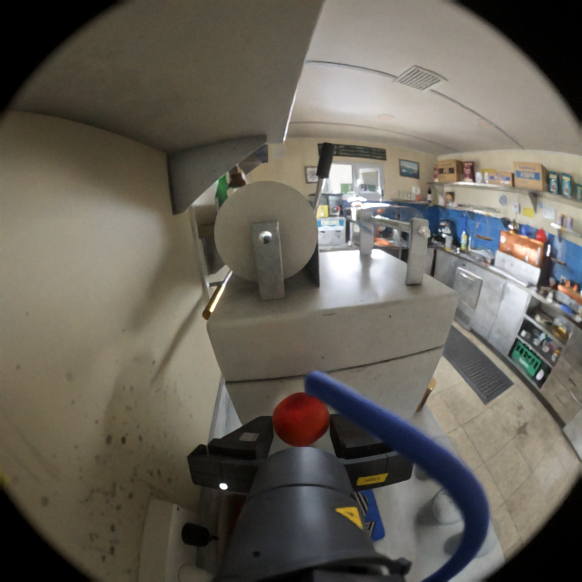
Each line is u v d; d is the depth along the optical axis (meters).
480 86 0.417
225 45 0.074
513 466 0.511
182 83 0.113
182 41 0.054
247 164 0.960
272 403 0.269
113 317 0.196
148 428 0.214
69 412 0.098
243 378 0.244
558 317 0.882
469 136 1.274
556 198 0.603
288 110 0.227
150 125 0.178
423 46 0.332
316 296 0.248
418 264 0.244
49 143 0.061
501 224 1.643
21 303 0.067
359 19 0.277
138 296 0.255
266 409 0.274
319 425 0.165
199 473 0.099
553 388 0.639
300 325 0.217
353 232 2.586
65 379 0.106
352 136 2.245
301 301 0.239
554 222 0.790
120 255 0.215
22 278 0.069
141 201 0.256
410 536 0.175
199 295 0.516
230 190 0.497
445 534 0.141
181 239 0.420
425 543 0.144
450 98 0.745
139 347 0.243
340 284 0.276
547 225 0.906
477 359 1.609
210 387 0.497
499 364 1.431
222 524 0.147
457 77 0.464
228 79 0.128
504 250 1.452
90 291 0.159
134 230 0.245
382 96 1.057
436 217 2.950
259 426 0.165
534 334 1.140
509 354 1.363
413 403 0.315
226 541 0.137
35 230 0.078
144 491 0.147
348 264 0.356
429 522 0.188
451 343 1.928
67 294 0.124
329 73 0.833
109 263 0.193
